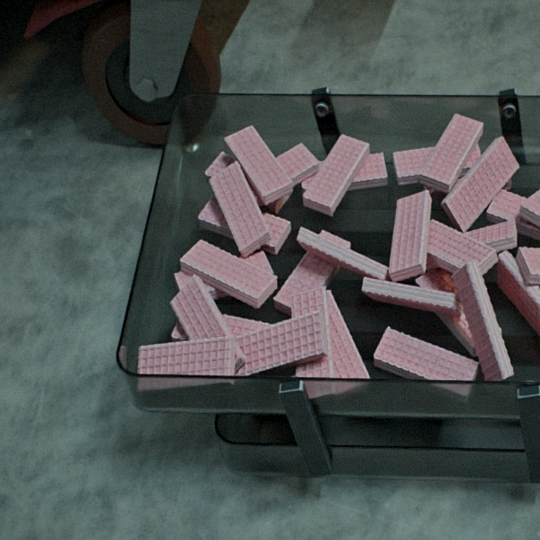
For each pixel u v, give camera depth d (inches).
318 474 27.28
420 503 28.00
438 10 41.73
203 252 28.92
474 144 31.36
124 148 37.14
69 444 29.48
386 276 28.26
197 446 29.32
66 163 36.74
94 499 28.36
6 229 34.81
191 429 29.67
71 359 31.35
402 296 27.53
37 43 41.11
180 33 33.49
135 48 33.95
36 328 32.13
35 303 32.76
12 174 36.46
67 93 39.14
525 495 28.07
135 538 27.59
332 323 27.69
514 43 40.27
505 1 41.98
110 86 35.55
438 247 28.36
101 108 35.90
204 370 26.33
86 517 28.02
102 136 37.57
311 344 26.31
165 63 34.27
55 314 32.46
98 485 28.62
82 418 30.01
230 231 30.30
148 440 29.49
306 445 26.48
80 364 31.22
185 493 28.39
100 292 32.97
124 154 36.95
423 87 38.78
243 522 27.80
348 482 28.47
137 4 32.88
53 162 36.79
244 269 28.47
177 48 33.87
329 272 29.14
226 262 28.70
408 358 27.20
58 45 40.99
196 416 29.95
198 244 29.21
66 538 27.65
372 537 27.42
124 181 36.09
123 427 29.78
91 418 30.00
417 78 39.12
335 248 28.29
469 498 28.06
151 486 28.56
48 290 33.08
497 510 27.81
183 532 27.66
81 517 28.03
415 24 41.19
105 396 30.47
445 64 39.59
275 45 40.61
